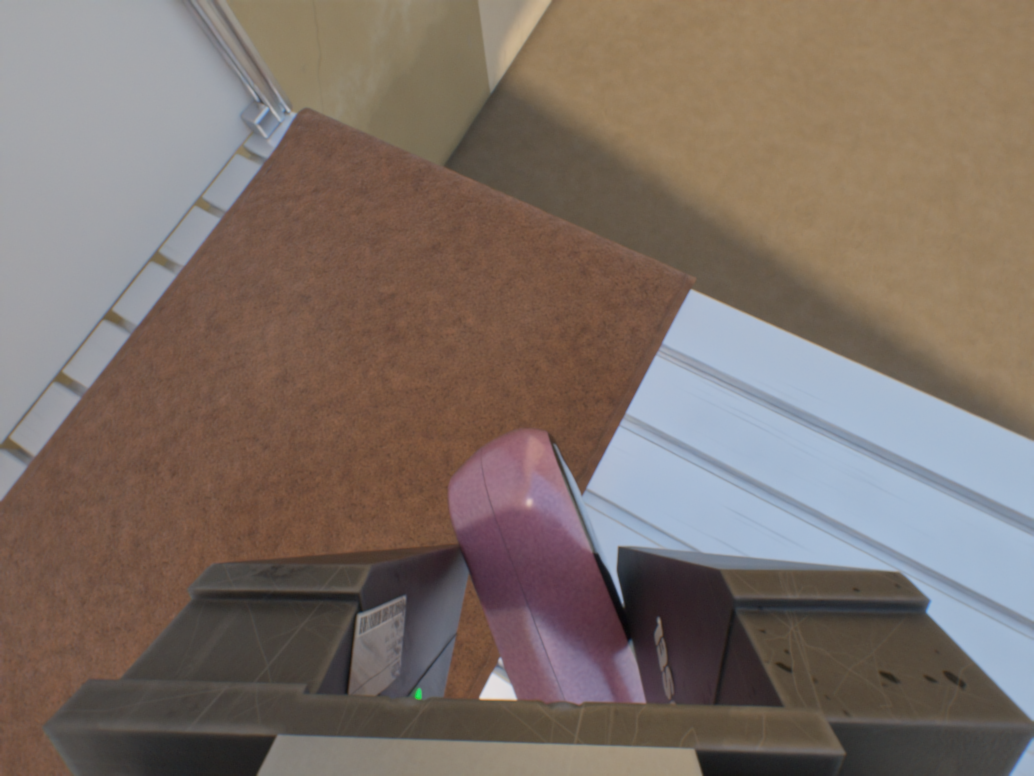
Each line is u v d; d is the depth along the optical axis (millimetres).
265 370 332
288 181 374
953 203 1160
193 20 319
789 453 298
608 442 303
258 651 55
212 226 373
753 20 1351
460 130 1278
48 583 303
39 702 284
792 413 316
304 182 373
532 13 1348
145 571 301
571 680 121
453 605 126
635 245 1187
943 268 1117
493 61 1272
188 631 58
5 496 320
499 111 1325
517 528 125
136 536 307
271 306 346
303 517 303
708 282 1147
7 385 321
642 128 1278
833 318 1103
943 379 1049
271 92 379
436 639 105
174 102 332
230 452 318
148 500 313
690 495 295
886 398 303
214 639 57
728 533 288
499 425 311
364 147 374
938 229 1144
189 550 303
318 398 324
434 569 104
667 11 1381
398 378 324
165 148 341
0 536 313
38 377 337
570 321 327
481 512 129
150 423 327
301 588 62
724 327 323
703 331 323
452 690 272
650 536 302
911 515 284
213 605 62
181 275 358
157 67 313
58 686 286
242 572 65
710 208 1200
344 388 325
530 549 124
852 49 1302
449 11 1012
